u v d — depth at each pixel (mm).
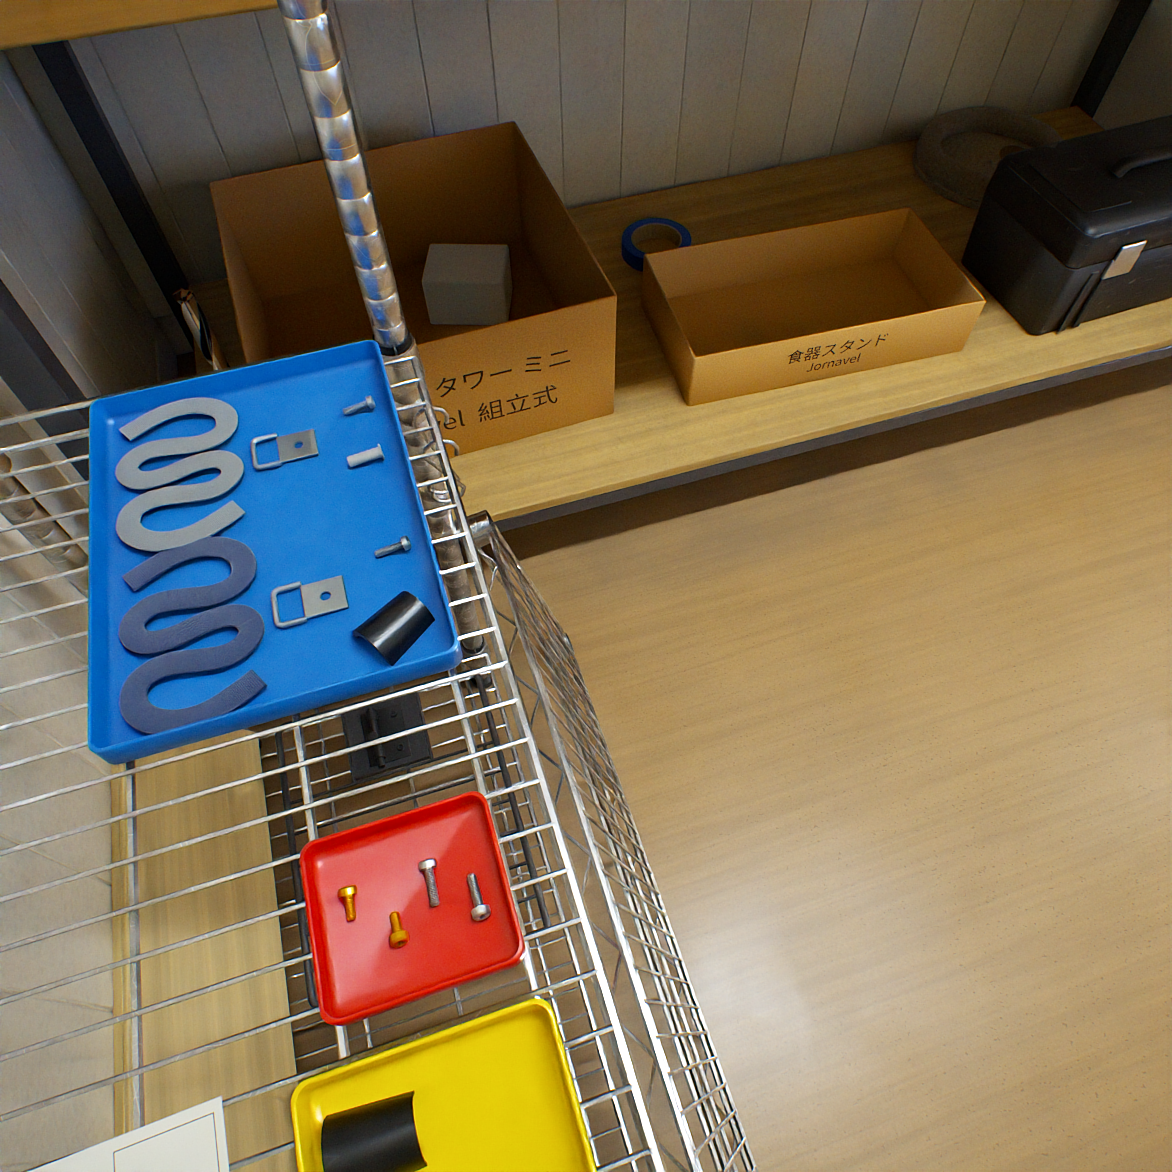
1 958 565
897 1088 858
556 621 1075
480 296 1211
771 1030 888
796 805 1020
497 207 1305
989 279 1277
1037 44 1501
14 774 639
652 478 1111
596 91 1321
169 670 469
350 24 1141
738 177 1466
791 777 1039
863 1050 877
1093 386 1400
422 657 479
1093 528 1240
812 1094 856
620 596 1186
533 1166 348
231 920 803
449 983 374
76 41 1061
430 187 1240
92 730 437
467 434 1094
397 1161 340
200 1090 694
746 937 939
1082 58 1555
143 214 1197
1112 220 1094
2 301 646
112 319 1180
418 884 411
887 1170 821
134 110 1144
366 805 1026
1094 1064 868
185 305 991
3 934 574
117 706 465
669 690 1105
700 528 1249
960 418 1364
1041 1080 861
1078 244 1103
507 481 1097
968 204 1404
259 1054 756
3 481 610
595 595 1187
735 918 950
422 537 525
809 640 1144
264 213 1186
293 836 900
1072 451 1323
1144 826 1001
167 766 833
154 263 1260
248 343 995
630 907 745
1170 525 1242
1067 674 1111
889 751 1056
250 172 1258
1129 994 903
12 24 481
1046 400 1383
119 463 553
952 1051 876
